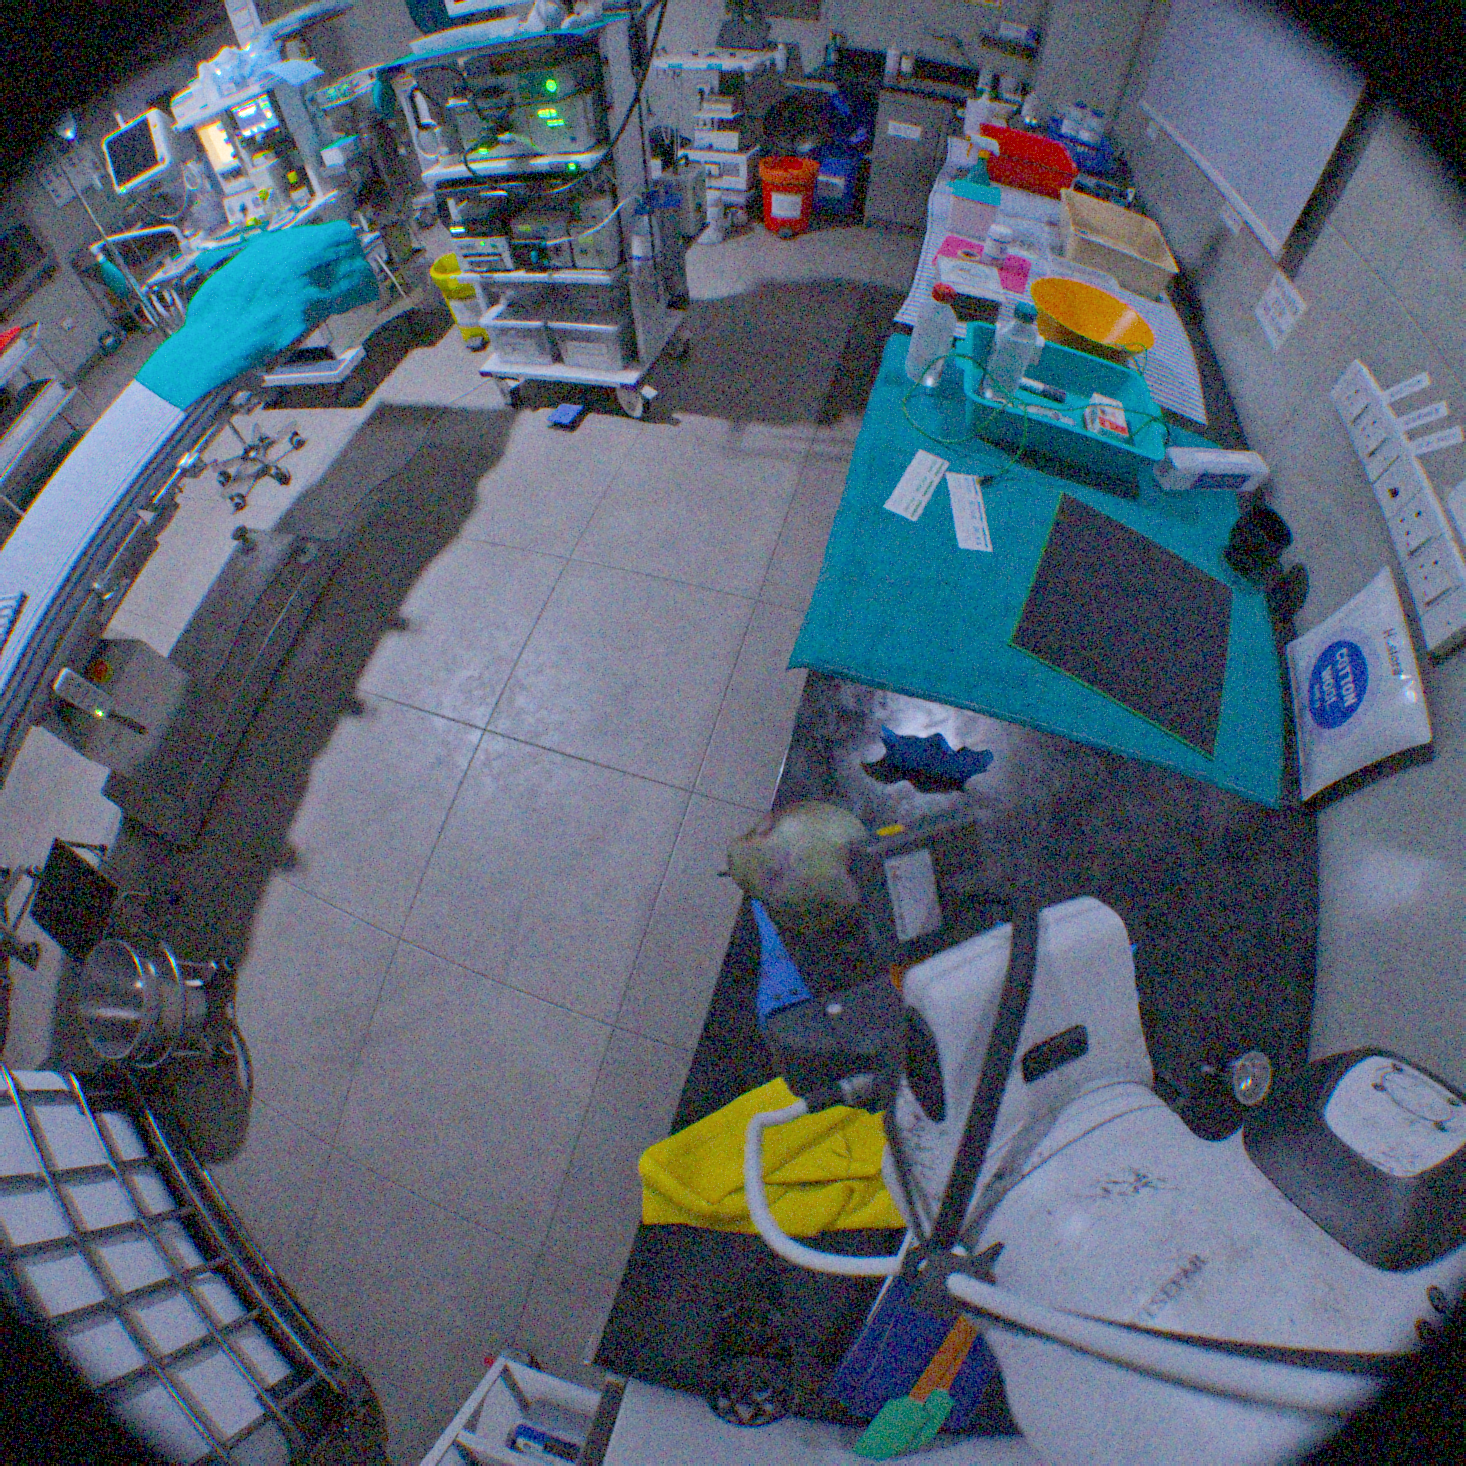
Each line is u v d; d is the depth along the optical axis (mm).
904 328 1036
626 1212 1183
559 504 1940
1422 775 483
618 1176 1216
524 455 2039
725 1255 503
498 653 1726
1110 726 716
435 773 1588
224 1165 1149
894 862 197
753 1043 589
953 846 201
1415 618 521
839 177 2614
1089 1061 143
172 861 1475
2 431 1698
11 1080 730
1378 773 561
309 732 1637
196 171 1316
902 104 2062
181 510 2055
